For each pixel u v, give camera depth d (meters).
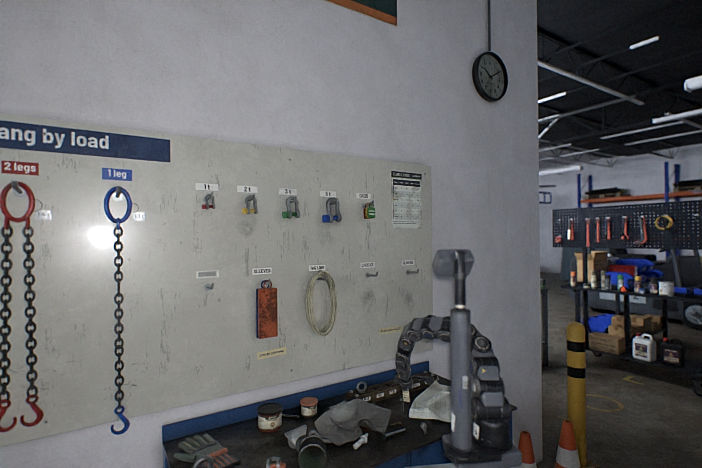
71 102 1.329
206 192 1.521
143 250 1.401
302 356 1.734
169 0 1.498
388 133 2.066
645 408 3.604
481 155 2.466
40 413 1.191
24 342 1.221
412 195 2.092
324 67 1.861
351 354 1.873
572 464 2.357
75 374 1.290
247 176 1.609
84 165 1.309
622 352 4.611
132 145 1.386
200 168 1.509
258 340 1.627
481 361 1.109
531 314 2.735
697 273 7.145
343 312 1.852
